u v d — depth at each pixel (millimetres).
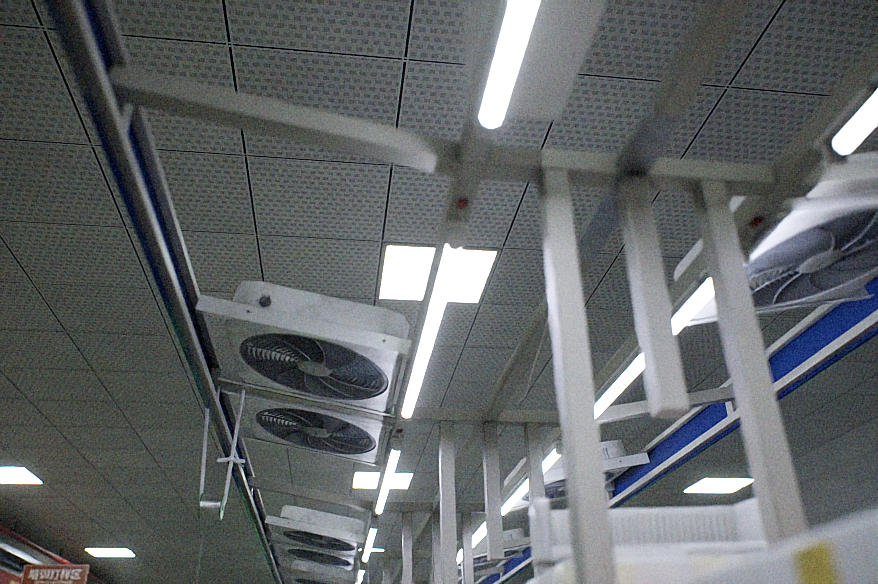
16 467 7000
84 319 4399
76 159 3119
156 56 2635
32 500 8153
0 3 2425
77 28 969
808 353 2083
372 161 3170
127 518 9016
